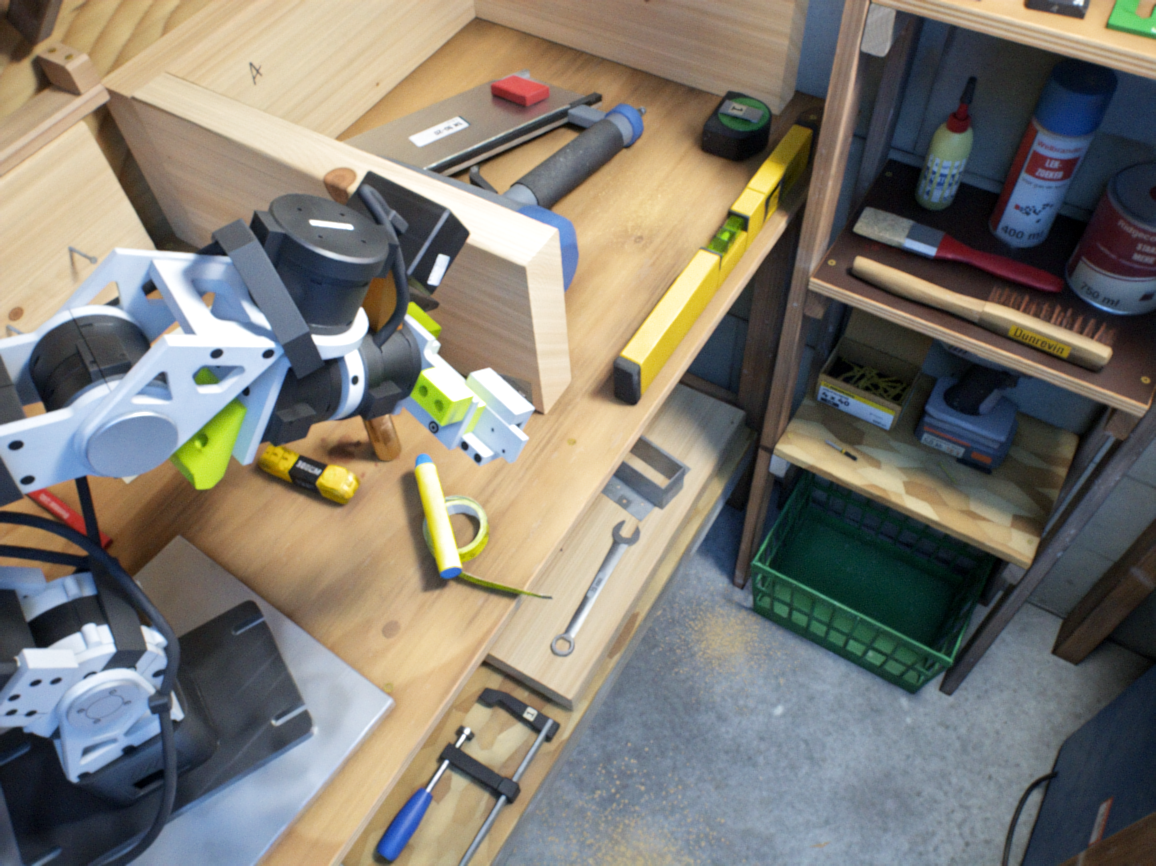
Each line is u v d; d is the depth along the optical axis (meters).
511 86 1.098
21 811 0.678
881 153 1.119
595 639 1.335
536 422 0.884
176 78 0.888
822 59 1.123
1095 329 0.997
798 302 1.100
